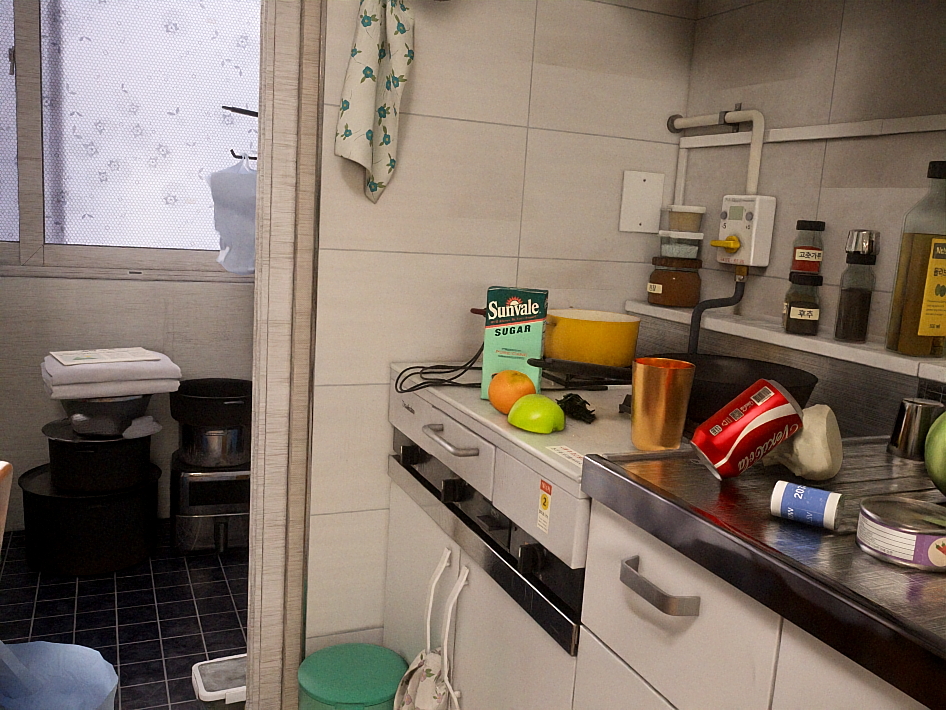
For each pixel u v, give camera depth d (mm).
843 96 1388
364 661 1523
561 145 1659
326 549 1612
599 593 948
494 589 1203
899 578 672
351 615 1658
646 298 1804
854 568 687
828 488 901
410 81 1516
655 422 1041
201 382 2804
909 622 582
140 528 2526
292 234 1510
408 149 1537
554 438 1115
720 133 1664
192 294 2825
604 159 1703
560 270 1708
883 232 1319
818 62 1436
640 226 1758
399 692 1396
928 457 863
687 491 859
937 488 870
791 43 1491
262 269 1502
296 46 1455
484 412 1236
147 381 2477
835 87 1403
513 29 1576
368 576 1657
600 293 1756
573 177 1682
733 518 787
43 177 2657
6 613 2206
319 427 1563
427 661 1345
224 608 2309
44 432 2488
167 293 2792
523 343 1287
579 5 1621
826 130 1407
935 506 750
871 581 663
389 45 1435
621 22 1664
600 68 1663
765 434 869
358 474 1611
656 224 1773
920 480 954
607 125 1692
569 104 1650
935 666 549
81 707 556
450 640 1355
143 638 2126
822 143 1429
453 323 1634
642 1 1674
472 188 1600
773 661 703
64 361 2425
